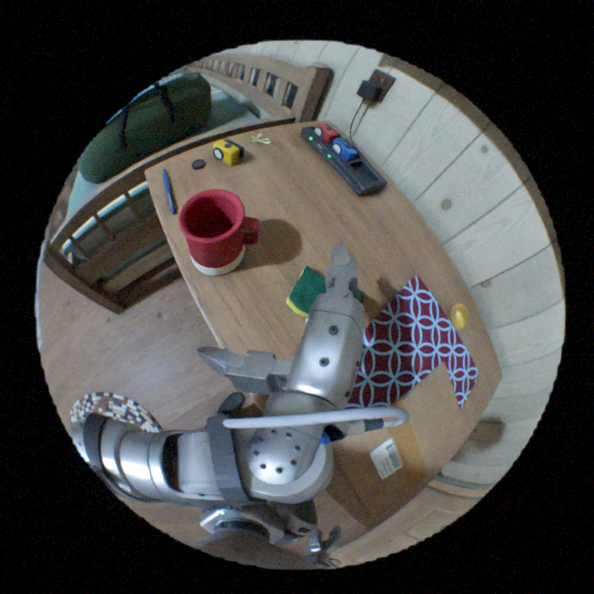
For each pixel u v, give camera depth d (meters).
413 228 0.481
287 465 0.097
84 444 0.071
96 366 0.828
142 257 0.858
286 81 0.498
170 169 0.384
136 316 0.960
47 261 0.304
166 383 0.922
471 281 0.487
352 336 0.150
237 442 0.114
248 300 0.354
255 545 0.151
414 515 0.793
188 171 0.391
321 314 0.160
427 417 0.362
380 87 0.342
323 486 0.104
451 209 0.441
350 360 0.145
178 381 0.939
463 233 0.445
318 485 0.093
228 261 0.323
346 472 0.309
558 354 0.216
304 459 0.101
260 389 0.172
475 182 0.341
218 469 0.094
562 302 0.196
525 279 0.328
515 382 0.425
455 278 0.476
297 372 0.144
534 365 0.342
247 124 0.520
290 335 0.354
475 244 0.428
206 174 0.398
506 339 0.436
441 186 0.429
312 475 0.096
